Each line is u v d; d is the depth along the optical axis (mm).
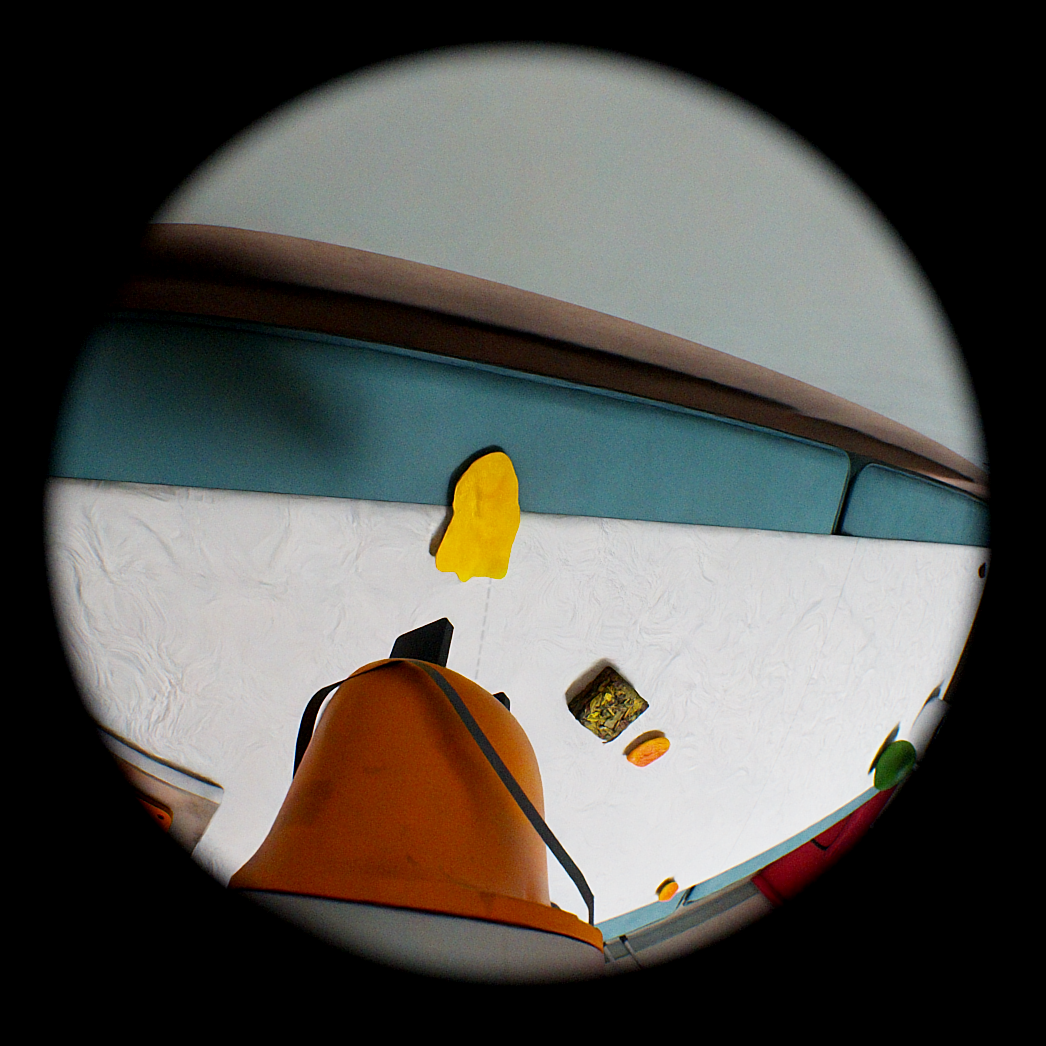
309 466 204
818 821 585
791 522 343
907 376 159
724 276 113
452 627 129
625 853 388
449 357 218
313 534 213
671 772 374
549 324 251
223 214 108
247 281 228
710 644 343
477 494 234
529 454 244
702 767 391
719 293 126
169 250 170
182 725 210
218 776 224
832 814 605
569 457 253
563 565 271
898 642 498
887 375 167
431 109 62
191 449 183
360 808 65
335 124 66
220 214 108
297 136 70
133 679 195
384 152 77
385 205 101
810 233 79
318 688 234
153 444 176
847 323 123
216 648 208
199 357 175
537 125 64
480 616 259
